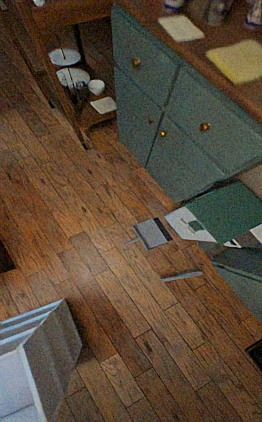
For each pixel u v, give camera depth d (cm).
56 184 110.6
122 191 111.0
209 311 91.7
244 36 39.4
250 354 83.0
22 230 100.7
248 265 68.8
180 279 96.0
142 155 96.3
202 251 101.3
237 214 66.2
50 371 58.9
